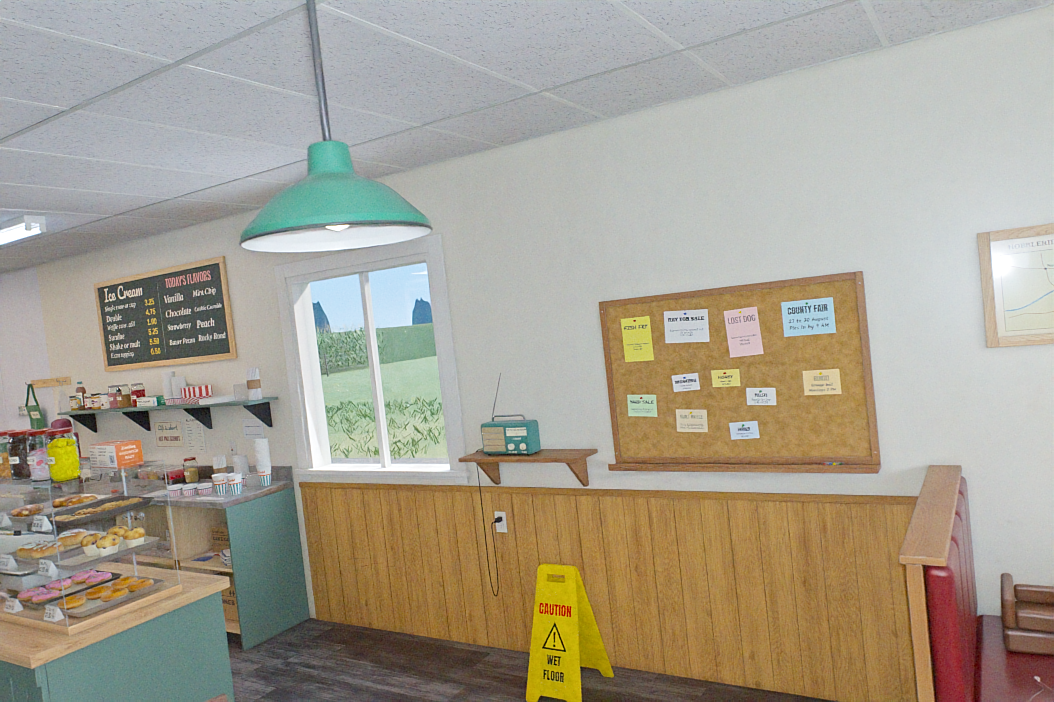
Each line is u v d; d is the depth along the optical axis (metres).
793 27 2.693
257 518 4.790
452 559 4.404
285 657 4.480
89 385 6.221
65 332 6.337
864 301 3.138
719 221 3.441
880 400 3.162
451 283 4.244
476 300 4.167
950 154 2.955
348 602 4.877
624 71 2.979
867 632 3.261
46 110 2.701
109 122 2.910
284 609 4.914
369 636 4.656
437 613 4.497
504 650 4.245
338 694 3.935
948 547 2.153
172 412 5.675
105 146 3.220
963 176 2.939
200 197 4.460
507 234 4.027
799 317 3.284
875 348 3.154
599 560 3.903
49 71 2.356
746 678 3.555
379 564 4.705
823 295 3.227
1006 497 2.960
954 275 2.984
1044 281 2.824
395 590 4.657
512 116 3.451
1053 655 2.614
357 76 2.704
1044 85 2.783
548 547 4.057
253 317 5.118
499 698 3.707
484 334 4.160
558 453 3.840
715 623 3.610
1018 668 2.570
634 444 3.741
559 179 3.840
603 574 3.898
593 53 2.734
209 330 5.345
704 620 3.638
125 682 2.671
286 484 4.998
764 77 3.265
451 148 3.933
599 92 3.226
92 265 6.045
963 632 2.199
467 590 4.365
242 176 4.045
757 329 3.381
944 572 2.072
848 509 3.255
